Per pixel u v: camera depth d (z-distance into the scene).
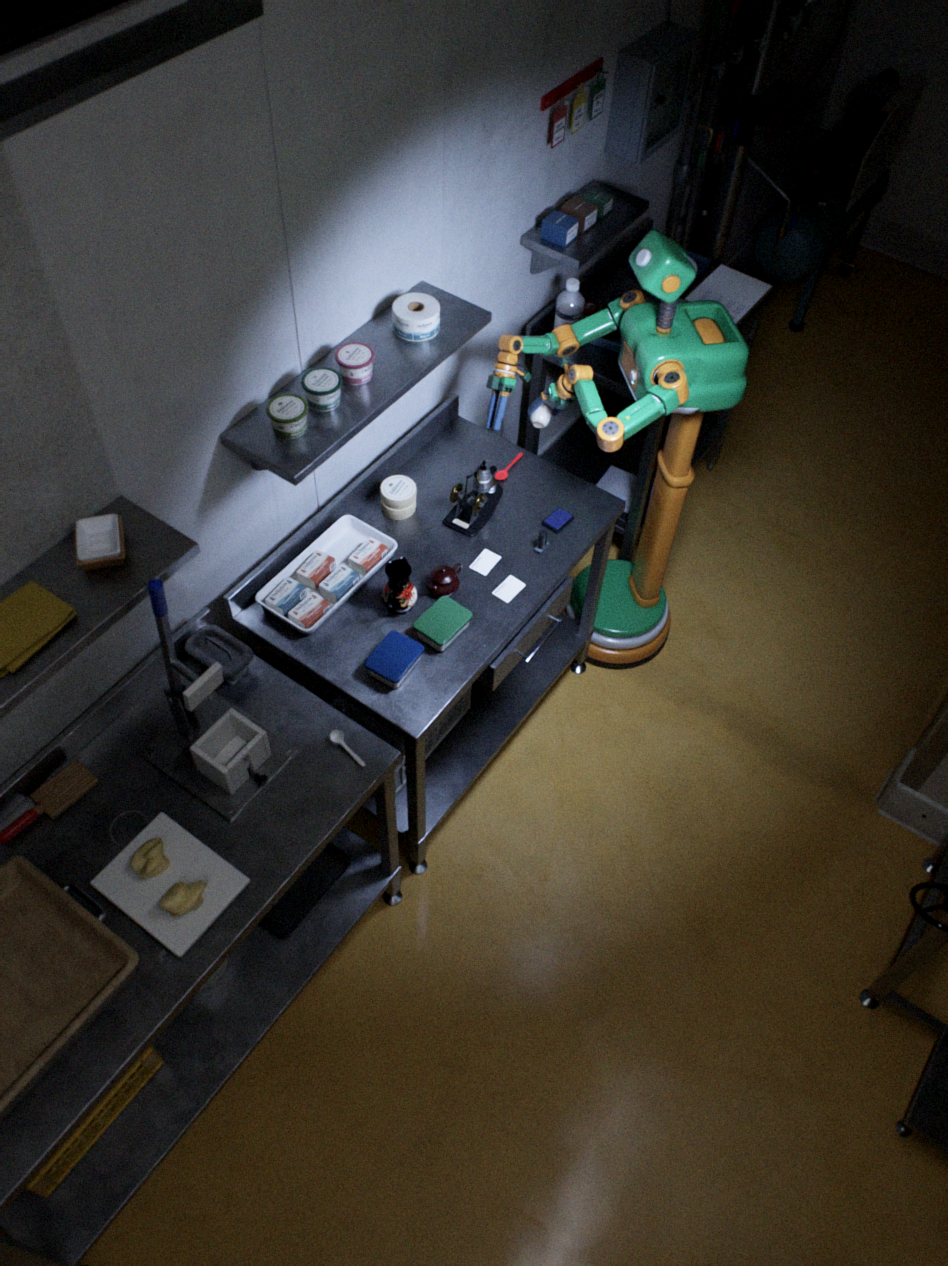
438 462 3.147
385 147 2.427
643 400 2.703
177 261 2.057
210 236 2.099
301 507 2.902
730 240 4.947
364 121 2.319
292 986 2.796
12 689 1.930
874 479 4.413
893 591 4.030
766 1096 2.873
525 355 3.649
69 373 1.966
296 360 2.547
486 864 3.271
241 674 2.596
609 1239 2.644
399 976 3.043
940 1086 2.785
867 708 3.688
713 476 4.388
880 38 4.839
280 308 2.397
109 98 1.743
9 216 1.695
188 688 2.182
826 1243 2.654
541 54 2.786
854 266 4.980
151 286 2.032
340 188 2.365
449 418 3.241
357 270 2.575
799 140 5.081
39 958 2.138
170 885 2.243
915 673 3.790
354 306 2.640
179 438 2.325
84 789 2.385
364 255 2.568
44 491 2.061
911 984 3.081
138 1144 2.542
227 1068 2.660
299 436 2.438
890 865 3.317
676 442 3.118
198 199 2.022
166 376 2.192
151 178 1.901
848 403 4.713
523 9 2.614
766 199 5.104
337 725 2.539
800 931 3.171
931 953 2.669
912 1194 2.731
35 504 2.058
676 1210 2.691
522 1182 2.719
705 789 3.464
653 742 3.570
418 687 2.640
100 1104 2.466
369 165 2.411
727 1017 3.003
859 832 3.385
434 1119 2.806
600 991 3.037
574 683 3.710
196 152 1.960
